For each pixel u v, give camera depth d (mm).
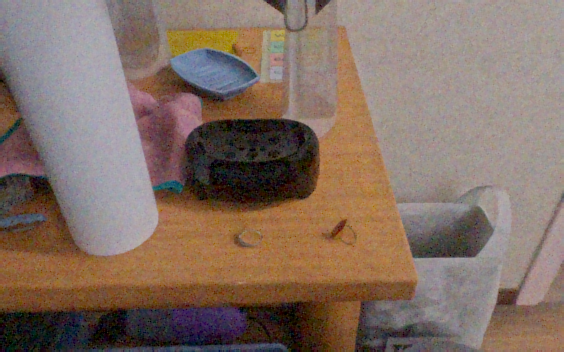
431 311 921
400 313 922
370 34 794
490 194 1020
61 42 279
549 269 1156
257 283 368
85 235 374
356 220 418
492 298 907
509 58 825
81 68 294
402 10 770
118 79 324
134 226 383
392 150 945
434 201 1031
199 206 435
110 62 311
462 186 1005
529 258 1149
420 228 1015
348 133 525
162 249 394
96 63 300
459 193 1017
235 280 369
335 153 496
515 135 925
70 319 1117
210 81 607
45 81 289
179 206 435
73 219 366
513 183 1001
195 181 424
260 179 406
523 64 832
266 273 373
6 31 271
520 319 1213
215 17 773
